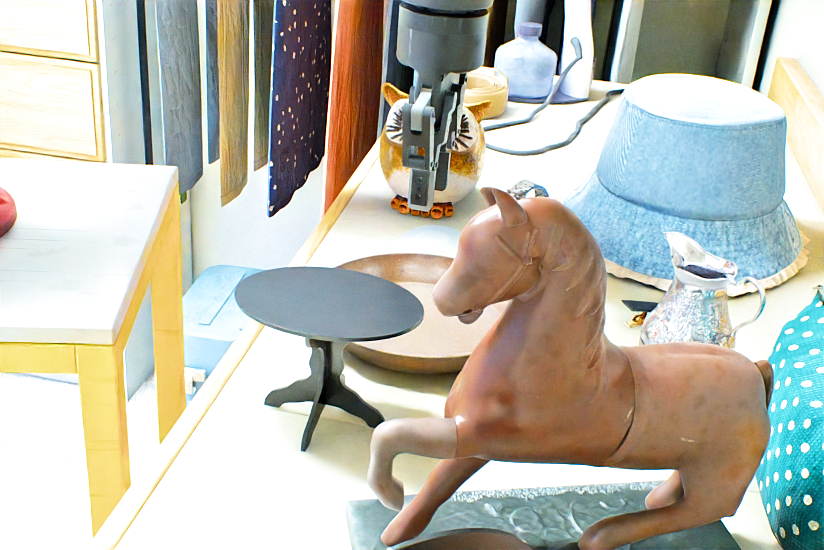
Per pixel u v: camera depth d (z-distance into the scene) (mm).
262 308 625
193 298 2238
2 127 1993
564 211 467
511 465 650
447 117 848
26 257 844
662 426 506
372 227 981
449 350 765
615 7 1790
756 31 1708
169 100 1850
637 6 1576
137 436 2151
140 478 610
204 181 2448
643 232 919
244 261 2525
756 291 915
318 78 2032
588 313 482
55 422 2174
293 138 1899
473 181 1013
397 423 493
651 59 2126
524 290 477
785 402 600
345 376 732
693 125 885
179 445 643
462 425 498
